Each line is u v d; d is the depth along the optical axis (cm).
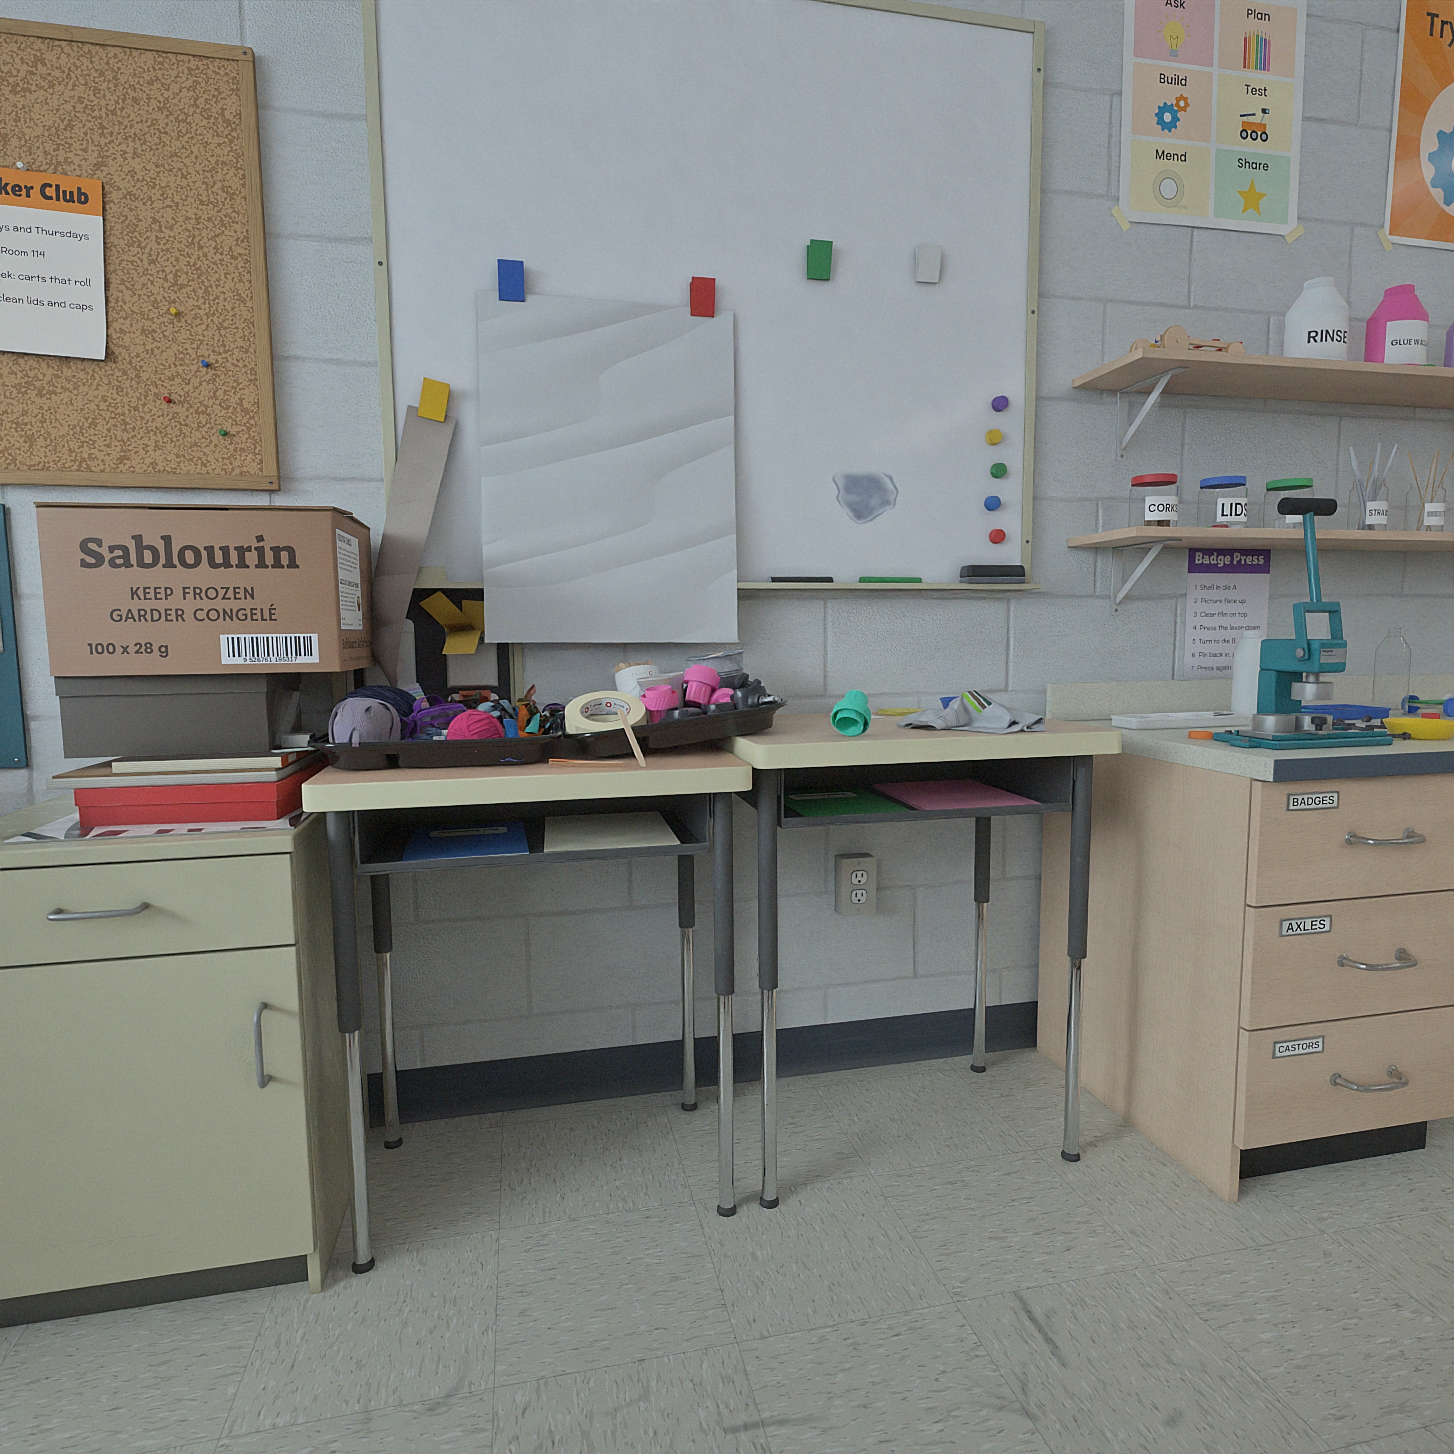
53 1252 117.6
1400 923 144.7
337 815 124.4
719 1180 143.6
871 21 169.6
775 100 167.2
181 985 117.8
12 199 142.5
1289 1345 116.6
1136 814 163.9
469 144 156.6
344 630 135.2
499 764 134.3
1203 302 192.2
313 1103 126.5
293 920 120.1
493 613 160.9
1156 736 162.6
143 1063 117.7
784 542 175.9
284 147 151.7
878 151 172.3
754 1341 118.1
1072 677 194.2
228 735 132.6
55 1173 116.7
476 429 161.4
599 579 164.7
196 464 152.1
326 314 155.6
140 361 148.8
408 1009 170.3
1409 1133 158.7
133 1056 117.4
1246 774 138.7
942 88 173.8
